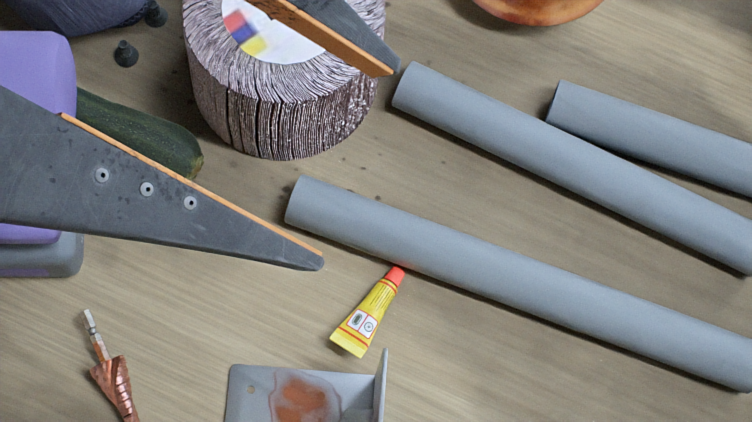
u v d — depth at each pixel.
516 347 0.838
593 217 0.865
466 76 0.890
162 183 0.329
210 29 0.784
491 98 0.860
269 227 0.346
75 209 0.317
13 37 0.637
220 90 0.791
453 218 0.861
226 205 0.340
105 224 0.321
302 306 0.841
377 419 0.742
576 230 0.862
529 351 0.838
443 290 0.847
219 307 0.838
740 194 0.873
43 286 0.838
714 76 0.898
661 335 0.813
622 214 0.853
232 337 0.833
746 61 0.902
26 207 0.310
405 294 0.845
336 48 0.365
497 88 0.889
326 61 0.781
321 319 0.839
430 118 0.860
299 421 0.815
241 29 0.784
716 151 0.849
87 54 0.885
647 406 0.830
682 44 0.904
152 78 0.882
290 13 0.354
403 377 0.830
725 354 0.811
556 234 0.860
